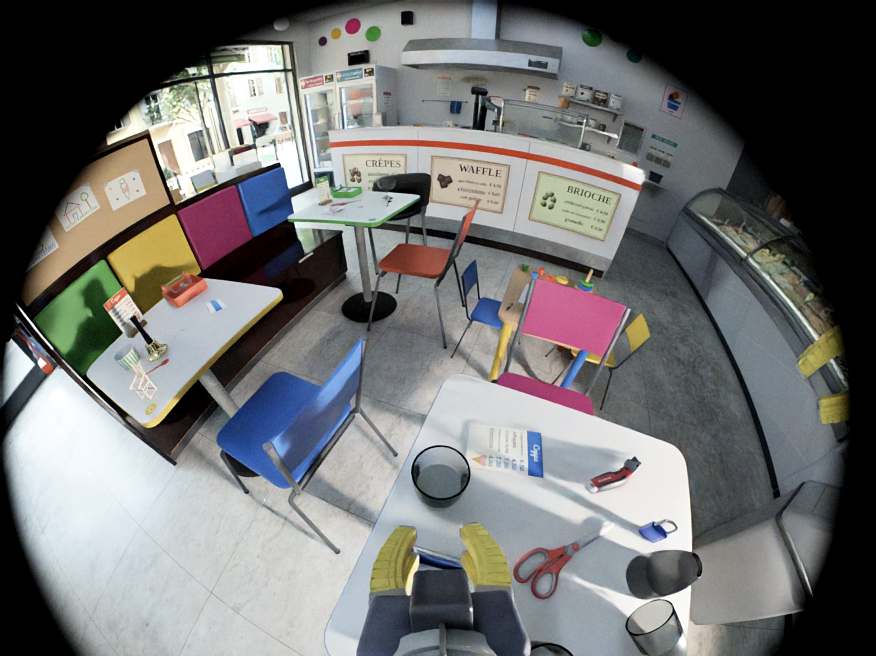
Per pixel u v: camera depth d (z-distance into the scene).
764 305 1.437
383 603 0.156
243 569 1.015
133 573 0.920
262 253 1.744
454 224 2.629
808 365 0.177
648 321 2.123
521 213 2.307
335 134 2.163
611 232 2.094
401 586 0.180
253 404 0.951
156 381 0.627
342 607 0.376
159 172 0.914
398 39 2.333
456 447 0.539
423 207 2.040
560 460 0.525
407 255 1.614
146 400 0.589
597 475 0.507
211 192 1.246
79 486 1.118
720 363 1.882
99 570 0.884
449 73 2.665
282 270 1.568
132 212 0.895
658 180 2.678
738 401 1.634
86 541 0.949
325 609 0.957
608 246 2.202
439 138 1.991
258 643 0.854
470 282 1.477
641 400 1.591
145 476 1.211
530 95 1.519
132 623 0.788
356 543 1.112
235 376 1.544
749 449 1.382
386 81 2.733
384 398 1.546
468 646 0.114
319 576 1.028
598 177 1.786
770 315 1.369
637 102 2.100
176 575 0.957
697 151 2.178
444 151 2.077
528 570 0.412
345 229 3.000
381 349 1.771
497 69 2.413
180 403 1.210
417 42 2.150
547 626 0.362
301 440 0.596
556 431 0.564
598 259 2.337
